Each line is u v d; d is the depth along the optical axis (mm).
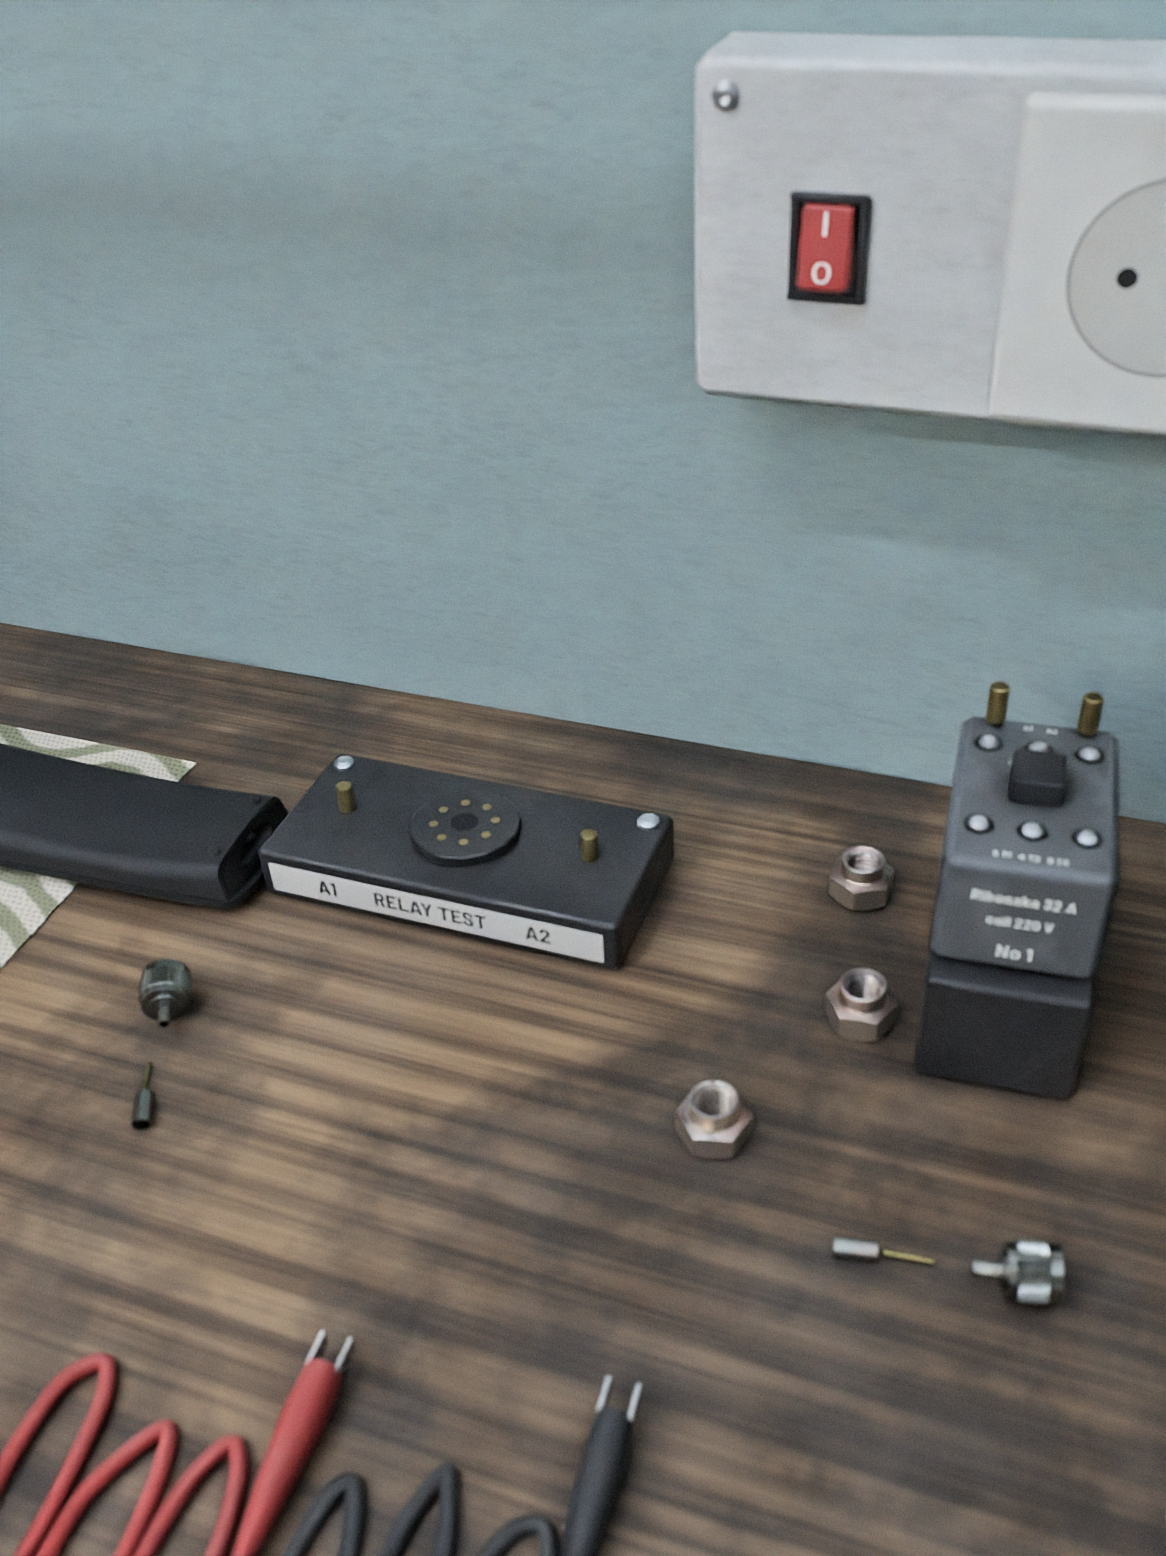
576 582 539
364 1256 385
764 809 526
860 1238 382
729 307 423
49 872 506
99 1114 428
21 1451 344
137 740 580
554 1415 348
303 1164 410
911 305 404
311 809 506
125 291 531
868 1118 414
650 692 558
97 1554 327
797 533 495
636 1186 399
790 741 548
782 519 494
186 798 517
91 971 476
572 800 503
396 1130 418
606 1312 369
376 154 466
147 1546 324
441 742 569
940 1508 326
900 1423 342
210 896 490
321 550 572
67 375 564
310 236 492
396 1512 331
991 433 451
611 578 532
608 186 447
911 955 464
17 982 474
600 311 472
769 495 490
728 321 425
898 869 497
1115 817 396
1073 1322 361
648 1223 389
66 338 554
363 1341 366
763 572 509
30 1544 325
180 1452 345
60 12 475
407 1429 347
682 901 489
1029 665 494
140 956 481
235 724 585
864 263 399
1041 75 361
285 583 589
